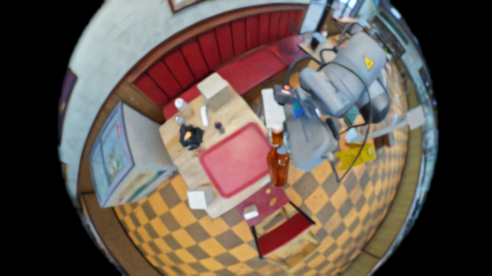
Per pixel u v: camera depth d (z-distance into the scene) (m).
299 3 0.929
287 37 1.502
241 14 0.781
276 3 0.851
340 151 1.453
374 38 3.349
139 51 0.539
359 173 1.354
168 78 0.885
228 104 0.779
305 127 0.212
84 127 0.356
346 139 1.488
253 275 0.916
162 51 0.655
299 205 1.275
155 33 0.527
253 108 1.587
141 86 0.720
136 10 0.242
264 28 1.054
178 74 0.933
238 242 1.131
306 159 0.175
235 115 0.760
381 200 1.148
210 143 0.714
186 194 1.289
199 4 0.542
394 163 1.346
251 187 0.654
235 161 0.688
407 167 1.074
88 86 0.265
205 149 0.705
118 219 0.937
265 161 0.691
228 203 0.626
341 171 1.377
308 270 0.880
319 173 1.379
